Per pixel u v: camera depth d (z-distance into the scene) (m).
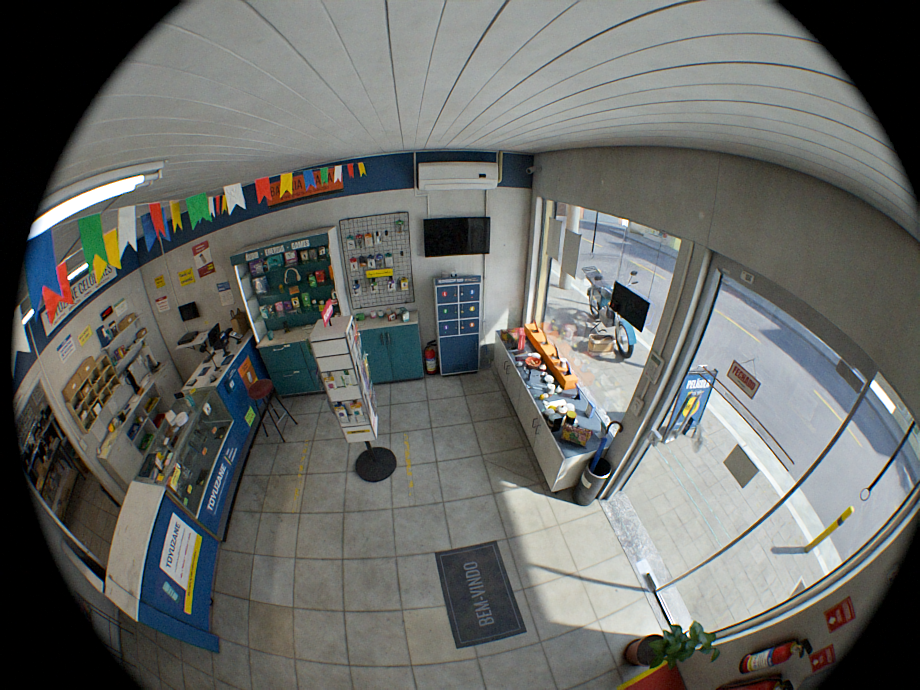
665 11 0.120
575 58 0.405
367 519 2.152
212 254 2.303
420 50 0.400
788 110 0.169
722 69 0.202
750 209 0.743
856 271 0.309
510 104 0.896
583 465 2.216
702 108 0.439
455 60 0.475
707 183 0.923
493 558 1.931
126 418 1.494
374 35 0.293
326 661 1.085
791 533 1.470
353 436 2.196
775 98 0.168
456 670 1.188
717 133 0.573
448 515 2.245
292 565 1.676
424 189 2.580
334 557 1.820
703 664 0.728
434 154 2.467
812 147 0.216
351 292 3.117
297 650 1.087
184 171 0.675
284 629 1.199
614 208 1.687
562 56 0.408
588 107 0.790
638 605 1.479
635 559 1.812
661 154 1.134
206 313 2.645
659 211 1.305
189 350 2.797
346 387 1.874
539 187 2.703
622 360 4.173
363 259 2.914
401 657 1.236
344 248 2.813
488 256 3.259
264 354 2.867
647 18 0.161
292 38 0.205
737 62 0.148
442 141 1.948
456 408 3.322
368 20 0.230
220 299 2.631
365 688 0.975
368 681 1.029
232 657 0.779
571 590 1.678
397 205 2.699
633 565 1.771
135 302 1.862
